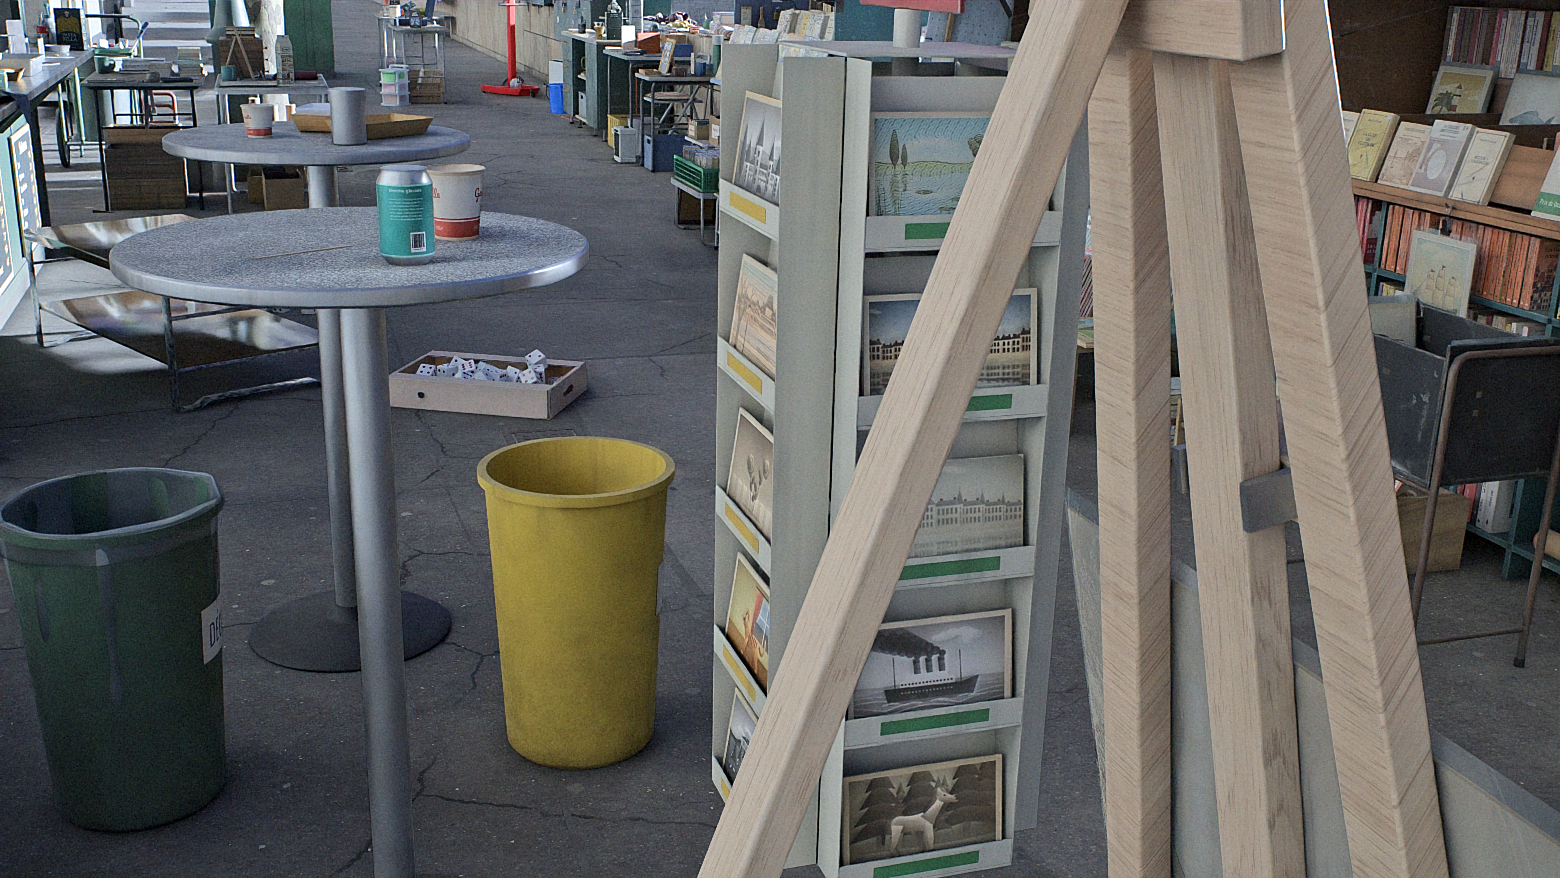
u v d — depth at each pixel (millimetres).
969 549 1275
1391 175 4244
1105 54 585
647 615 2859
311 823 2692
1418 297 4043
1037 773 1419
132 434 4791
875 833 1334
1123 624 810
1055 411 1310
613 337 6159
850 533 632
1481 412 3197
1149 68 654
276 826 2680
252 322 5559
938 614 1327
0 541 2490
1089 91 587
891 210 1164
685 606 3630
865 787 1323
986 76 1311
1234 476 664
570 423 5019
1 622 3451
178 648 2587
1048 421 1311
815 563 1280
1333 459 587
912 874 1344
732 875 648
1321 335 572
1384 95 4915
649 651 2896
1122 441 753
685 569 3849
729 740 1480
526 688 2850
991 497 1273
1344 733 633
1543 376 3221
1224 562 693
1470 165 3969
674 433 4942
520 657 2835
